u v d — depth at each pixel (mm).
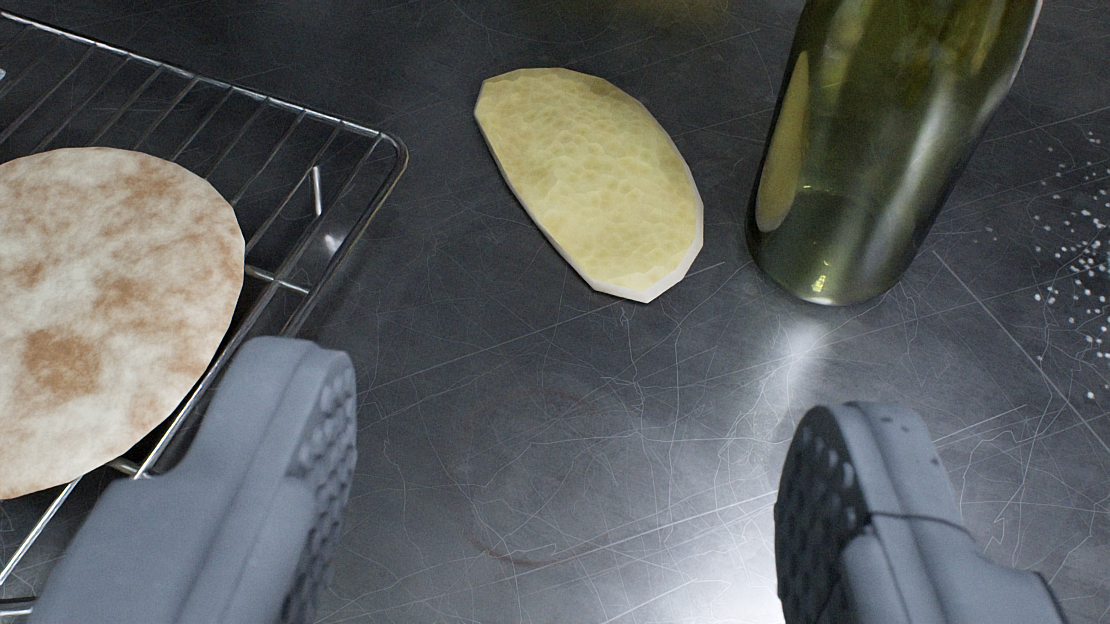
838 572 89
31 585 324
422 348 377
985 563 78
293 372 90
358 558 328
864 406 96
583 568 325
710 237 407
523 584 322
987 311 384
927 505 84
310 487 80
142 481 76
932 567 77
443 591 321
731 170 429
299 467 84
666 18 489
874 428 92
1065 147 434
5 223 363
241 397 86
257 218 416
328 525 97
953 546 79
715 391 364
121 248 355
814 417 102
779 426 355
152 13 496
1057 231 407
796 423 356
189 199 368
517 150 428
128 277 345
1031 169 427
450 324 383
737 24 486
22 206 368
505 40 481
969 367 369
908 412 96
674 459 348
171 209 366
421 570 326
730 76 464
